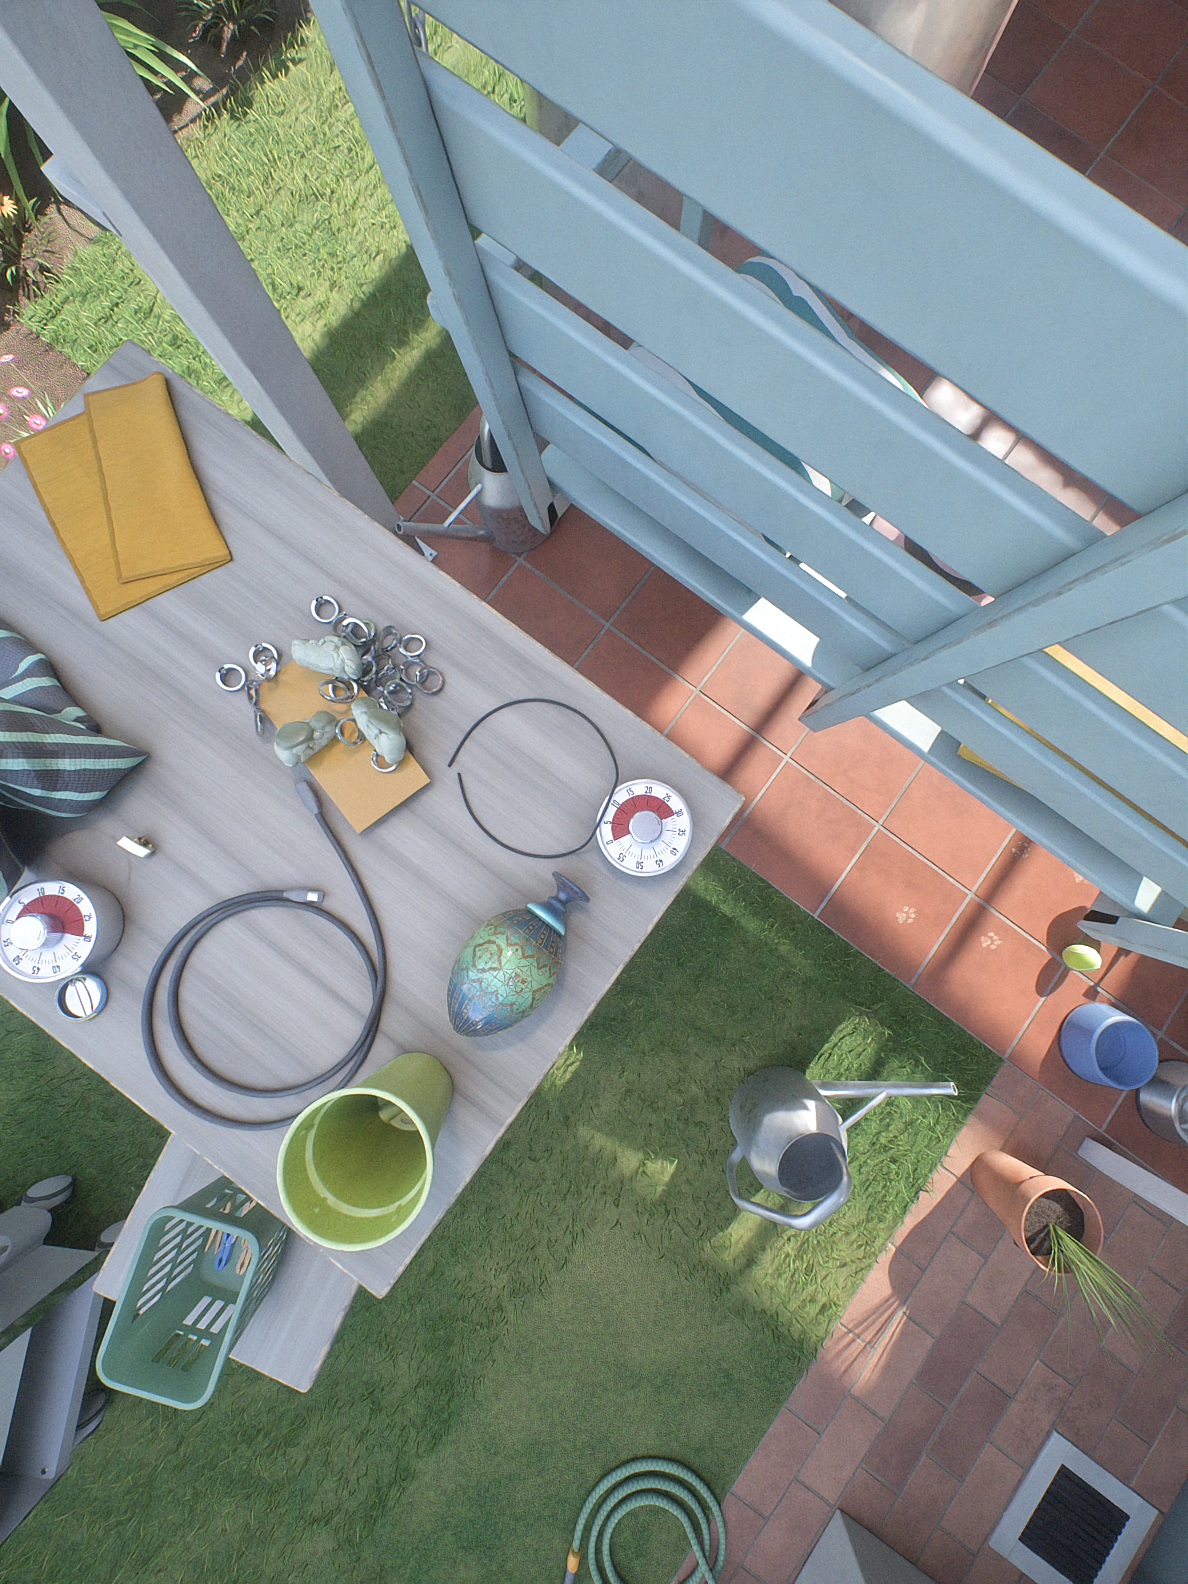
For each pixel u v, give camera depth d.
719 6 0.190
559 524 1.159
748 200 0.239
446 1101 0.321
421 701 0.365
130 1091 0.338
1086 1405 1.029
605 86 0.237
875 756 1.133
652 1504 0.978
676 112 0.228
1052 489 1.199
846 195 0.214
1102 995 1.100
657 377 0.392
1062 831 0.657
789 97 0.200
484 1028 0.284
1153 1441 1.028
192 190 0.504
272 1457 0.983
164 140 0.470
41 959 0.323
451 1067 0.344
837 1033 1.079
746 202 0.241
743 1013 1.078
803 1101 0.919
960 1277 1.044
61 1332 0.888
